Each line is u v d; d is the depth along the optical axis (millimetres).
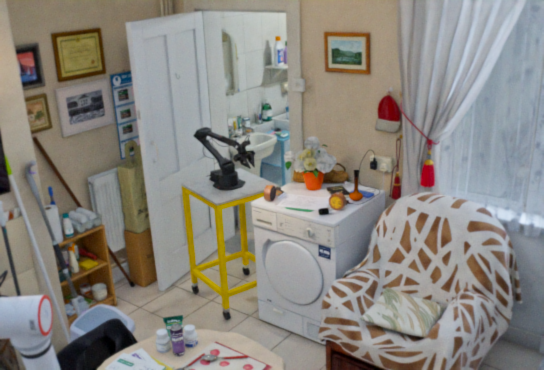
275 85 5695
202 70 4457
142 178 4271
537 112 3298
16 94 3166
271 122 5618
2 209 3106
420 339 3036
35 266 3472
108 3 4035
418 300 3250
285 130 5620
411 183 3621
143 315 4126
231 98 5229
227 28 5010
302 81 3968
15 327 1635
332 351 3299
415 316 3090
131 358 2388
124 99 4303
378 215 3779
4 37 3048
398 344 3013
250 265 4751
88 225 3937
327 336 3231
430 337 2882
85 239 4191
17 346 1679
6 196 3237
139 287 4487
